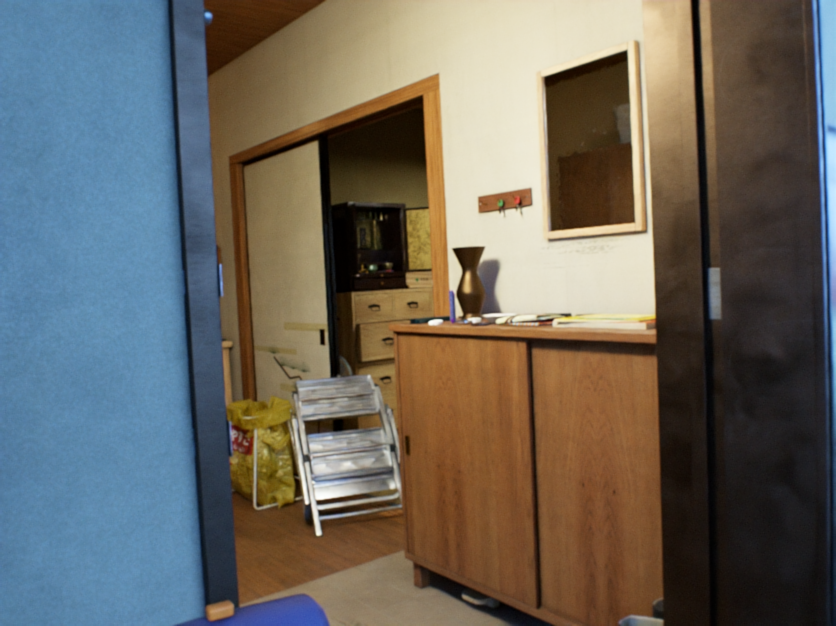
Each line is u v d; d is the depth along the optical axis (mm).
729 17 1193
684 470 1362
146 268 659
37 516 602
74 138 619
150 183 661
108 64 636
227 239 4510
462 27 2711
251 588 2602
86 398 627
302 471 3269
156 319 665
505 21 2536
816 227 1115
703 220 1299
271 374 4229
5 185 586
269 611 452
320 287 3723
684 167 1310
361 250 5217
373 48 3166
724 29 1201
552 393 2003
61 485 614
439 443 2375
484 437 2202
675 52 1319
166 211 670
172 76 671
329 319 3677
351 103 3329
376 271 5219
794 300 1149
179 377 678
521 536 2103
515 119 2530
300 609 458
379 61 3137
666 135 1346
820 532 1137
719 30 1207
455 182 2800
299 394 3593
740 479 1232
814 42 1097
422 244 5171
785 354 1165
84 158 625
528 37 2457
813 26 1096
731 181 1211
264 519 3375
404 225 5199
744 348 1213
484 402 2192
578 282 2359
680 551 1379
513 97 2531
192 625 434
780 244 1159
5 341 587
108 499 638
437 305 2934
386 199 5584
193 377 675
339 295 4956
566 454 1976
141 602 656
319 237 3699
